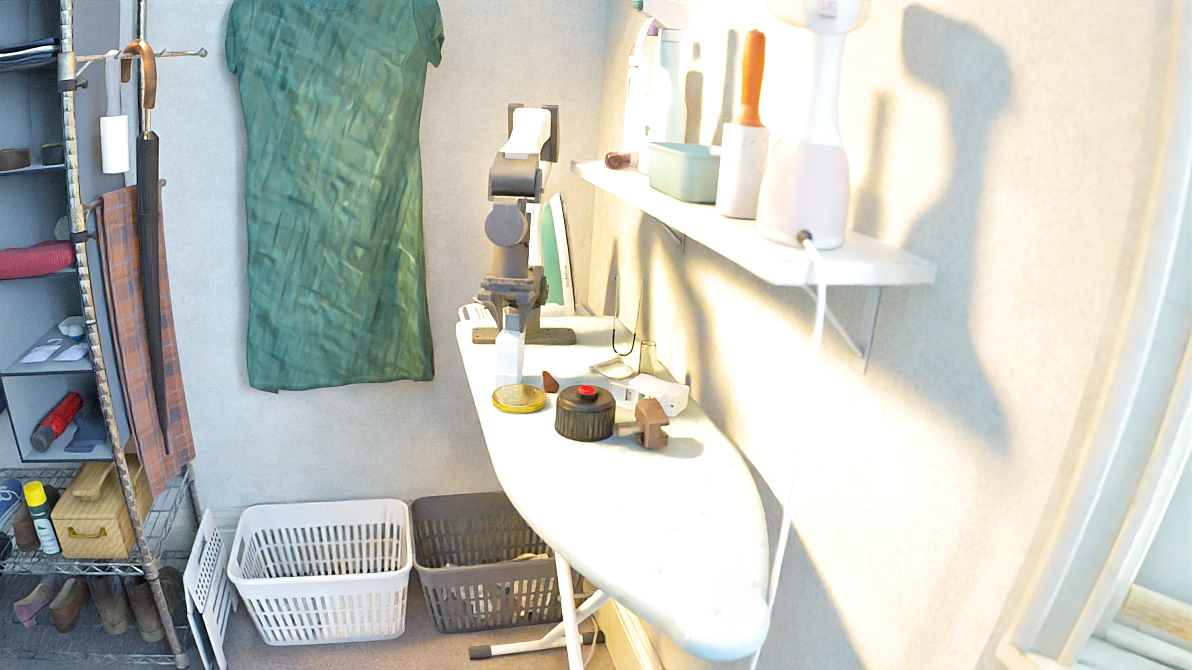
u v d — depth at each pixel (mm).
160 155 1437
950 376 627
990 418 576
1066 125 469
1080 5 432
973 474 597
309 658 1593
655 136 1032
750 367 1026
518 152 1085
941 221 628
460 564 1976
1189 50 344
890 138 691
